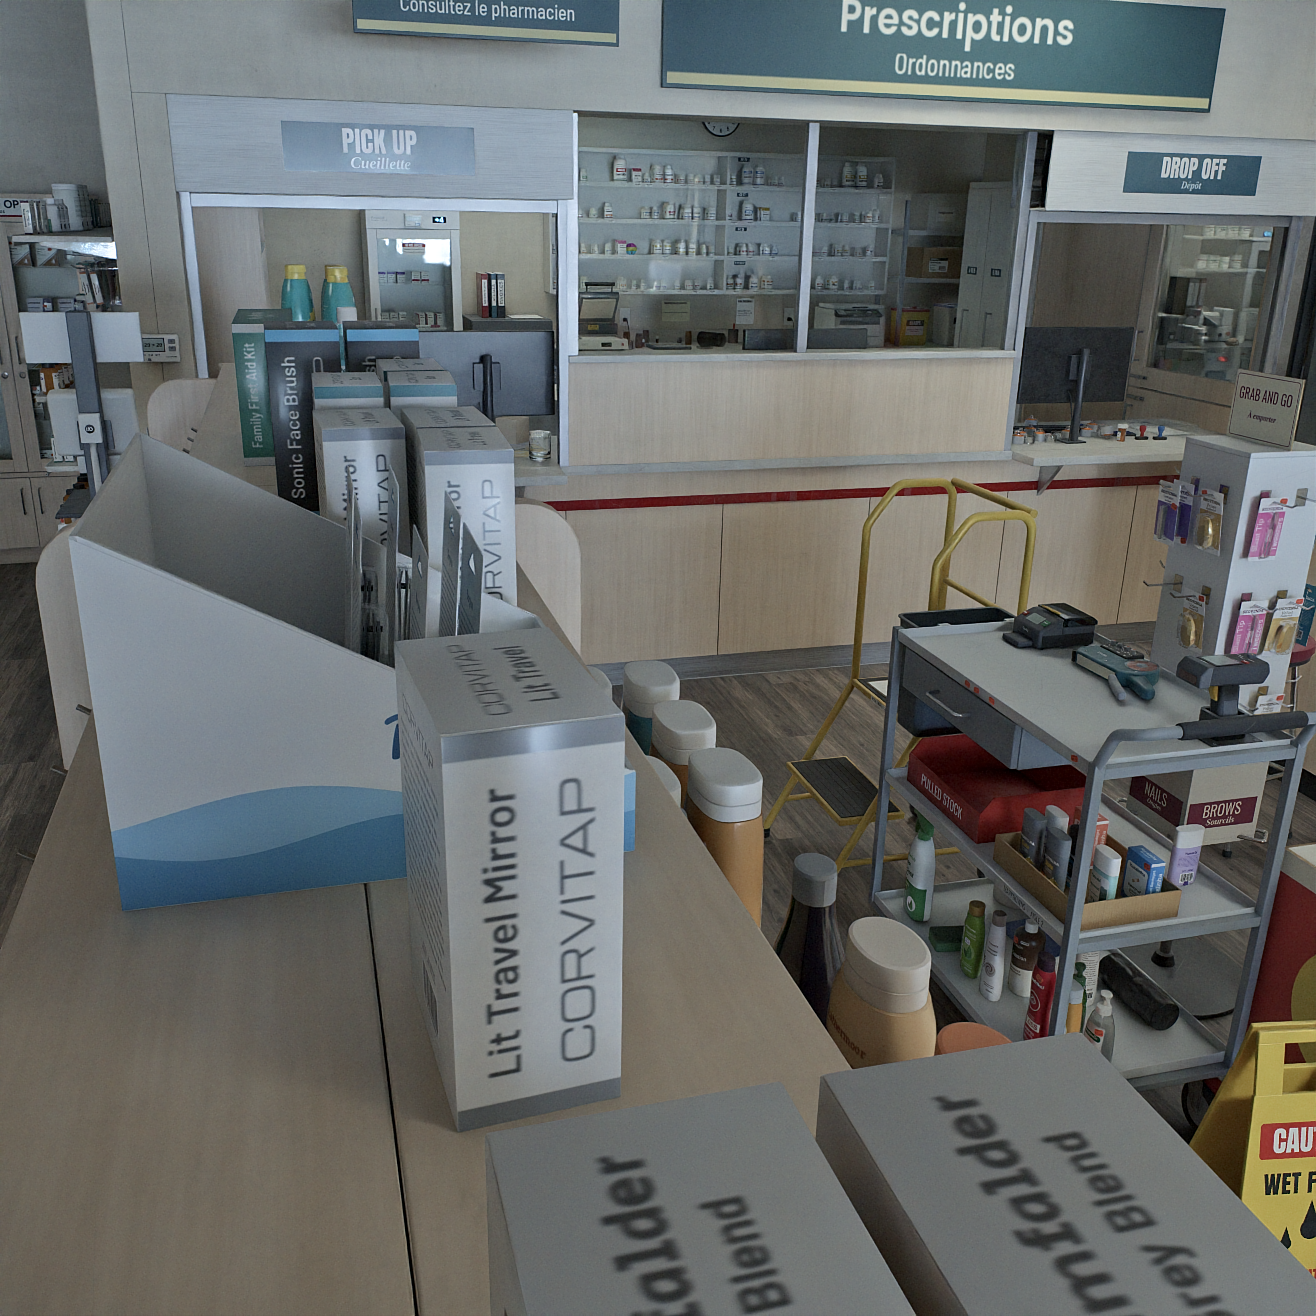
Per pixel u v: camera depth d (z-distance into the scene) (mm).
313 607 795
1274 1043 2008
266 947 539
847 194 9366
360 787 574
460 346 4655
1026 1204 175
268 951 536
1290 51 4838
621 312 9181
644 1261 164
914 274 9471
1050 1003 2577
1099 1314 157
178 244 4020
